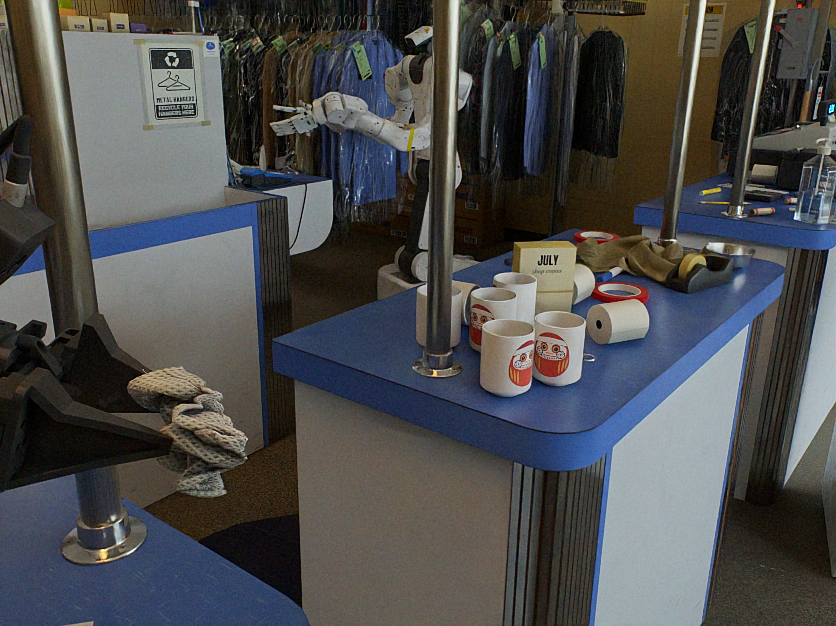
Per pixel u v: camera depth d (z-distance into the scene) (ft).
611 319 4.190
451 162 3.560
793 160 9.006
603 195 17.355
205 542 7.419
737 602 6.797
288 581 6.898
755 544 7.593
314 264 16.828
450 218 3.648
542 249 4.500
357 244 18.579
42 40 2.002
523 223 18.798
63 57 2.064
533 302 4.347
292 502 8.111
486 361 3.583
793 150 9.070
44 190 2.115
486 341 3.557
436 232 3.658
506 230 19.131
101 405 1.617
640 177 16.735
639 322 4.267
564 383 3.705
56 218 2.140
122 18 7.877
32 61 2.007
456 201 18.497
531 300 4.324
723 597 6.853
